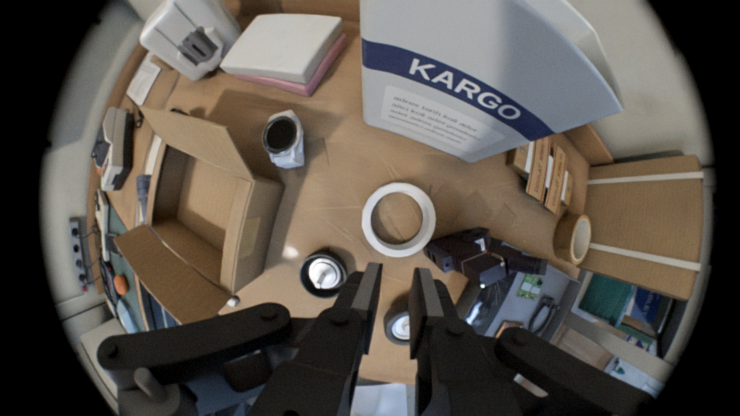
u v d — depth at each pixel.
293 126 0.181
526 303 0.255
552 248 0.260
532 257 0.114
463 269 0.153
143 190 0.177
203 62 0.168
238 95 0.225
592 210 0.240
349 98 0.236
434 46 0.082
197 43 0.127
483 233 0.200
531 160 0.230
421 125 0.192
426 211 0.225
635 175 0.131
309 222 0.236
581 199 0.265
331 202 0.237
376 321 0.242
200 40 0.127
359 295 0.057
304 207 0.235
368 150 0.239
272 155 0.183
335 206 0.237
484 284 0.125
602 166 0.224
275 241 0.233
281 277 0.234
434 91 0.126
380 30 0.080
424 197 0.218
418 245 0.218
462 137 0.183
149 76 0.191
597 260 0.196
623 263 0.132
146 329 0.203
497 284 0.246
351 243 0.239
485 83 0.095
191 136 0.116
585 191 0.267
